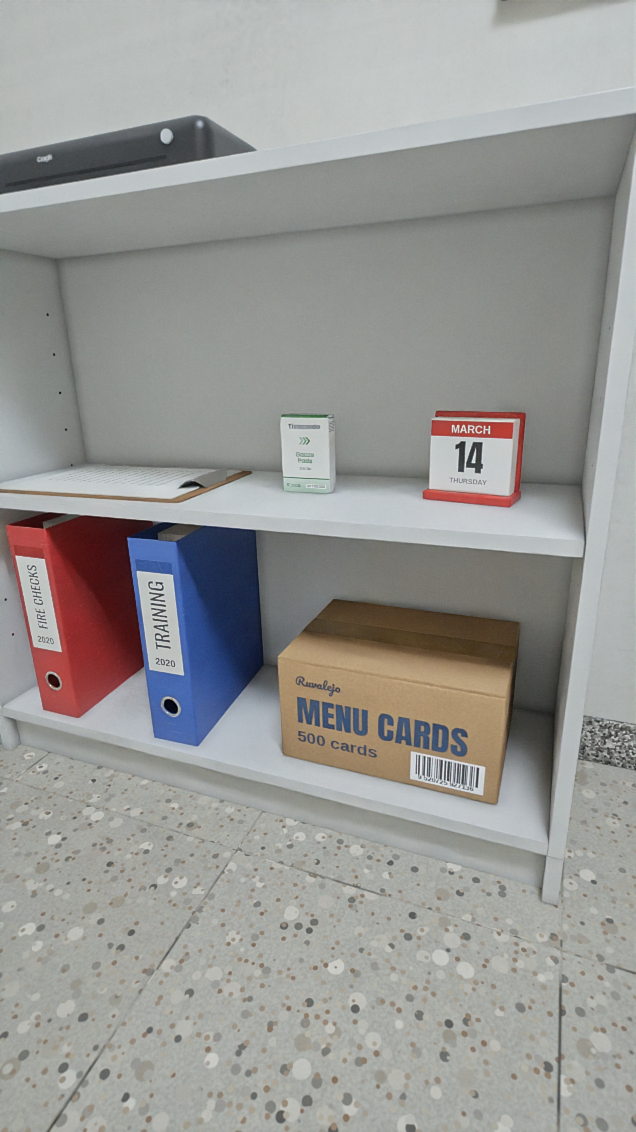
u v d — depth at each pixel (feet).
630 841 2.646
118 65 2.982
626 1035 1.897
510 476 2.324
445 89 2.505
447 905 2.363
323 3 2.573
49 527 2.860
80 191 2.159
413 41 2.495
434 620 2.971
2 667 3.280
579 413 2.607
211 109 2.882
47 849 2.692
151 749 2.946
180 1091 1.783
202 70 2.842
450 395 2.785
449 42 2.450
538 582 2.902
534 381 2.634
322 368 2.973
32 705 3.304
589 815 2.801
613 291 1.846
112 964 2.167
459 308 2.656
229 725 3.071
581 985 2.051
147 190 2.074
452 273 2.623
